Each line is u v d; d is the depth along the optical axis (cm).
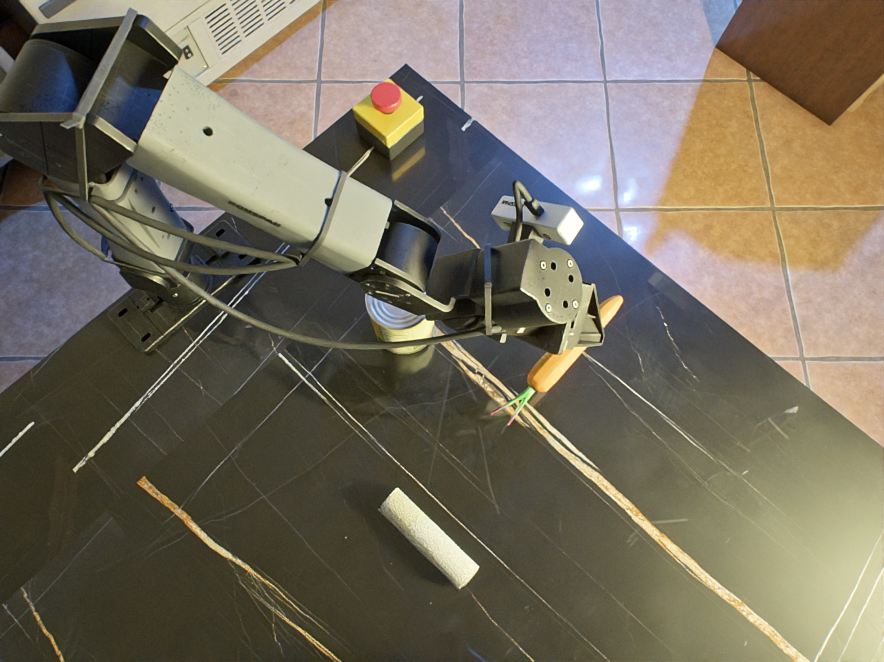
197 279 71.2
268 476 68.4
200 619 63.8
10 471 68.6
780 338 157.6
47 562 65.6
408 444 69.5
